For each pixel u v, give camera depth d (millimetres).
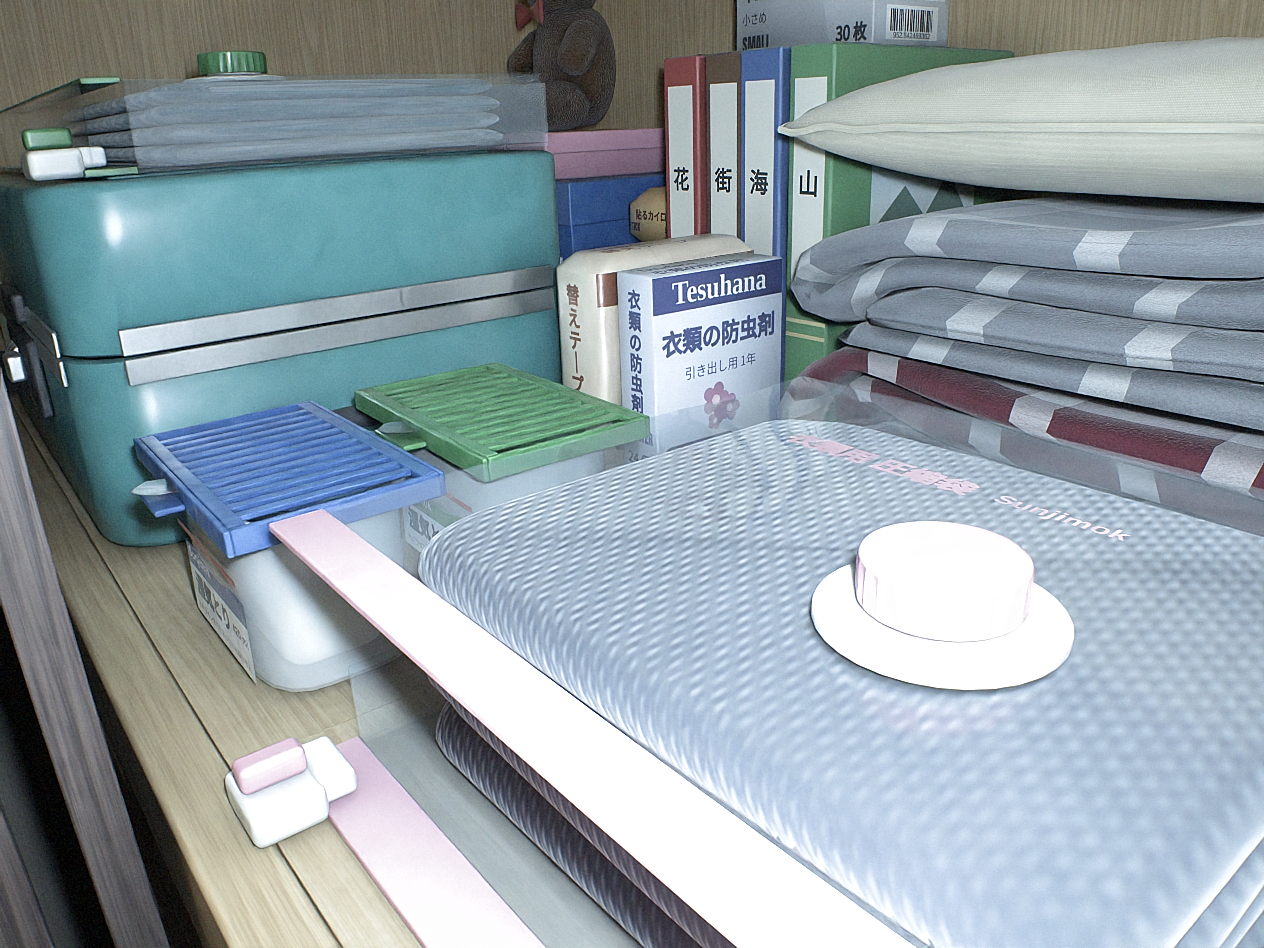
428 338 669
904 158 573
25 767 728
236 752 397
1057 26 795
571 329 678
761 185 753
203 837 348
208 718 421
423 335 666
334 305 617
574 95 1067
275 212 579
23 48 937
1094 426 507
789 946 160
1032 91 499
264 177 570
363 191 611
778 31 803
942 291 586
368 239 622
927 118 546
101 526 599
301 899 318
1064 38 793
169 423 571
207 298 567
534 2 1079
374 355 646
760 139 742
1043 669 234
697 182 810
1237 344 440
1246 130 416
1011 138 511
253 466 447
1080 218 591
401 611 278
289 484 424
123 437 563
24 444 817
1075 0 778
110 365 547
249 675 454
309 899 319
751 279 672
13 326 689
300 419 518
